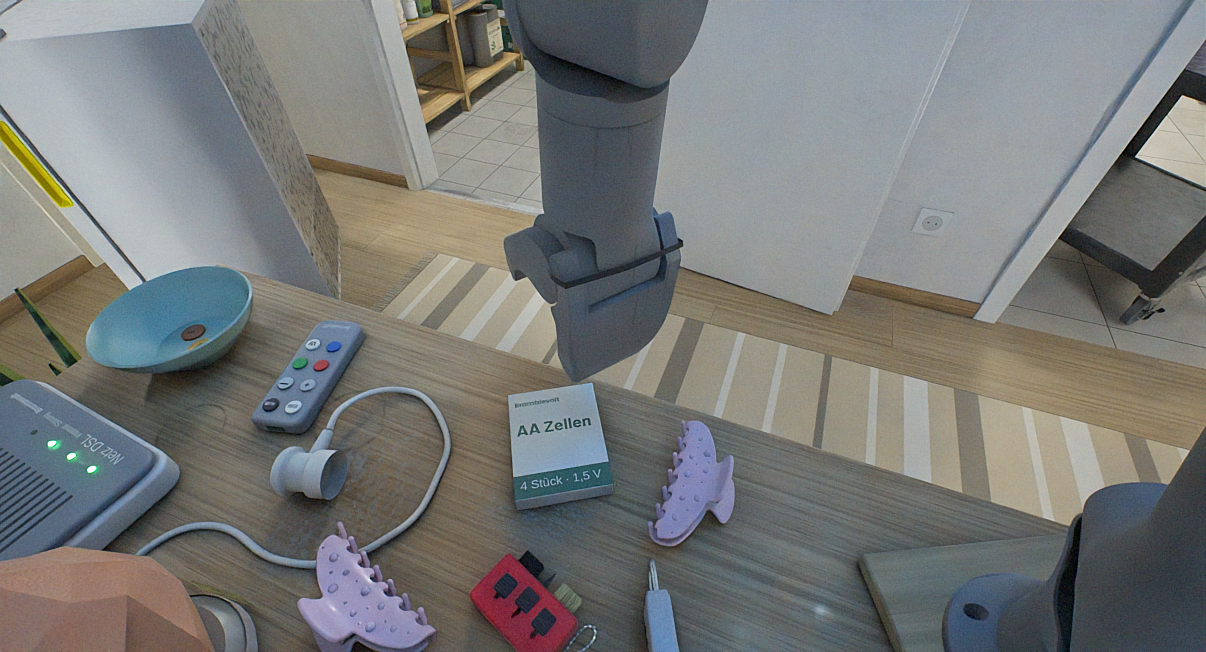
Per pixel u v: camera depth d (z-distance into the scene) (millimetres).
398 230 2027
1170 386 1478
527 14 220
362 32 1795
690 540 385
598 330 331
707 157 1532
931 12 1081
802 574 368
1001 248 1507
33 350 1601
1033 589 328
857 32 1164
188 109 1178
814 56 1234
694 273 1836
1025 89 1241
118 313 503
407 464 430
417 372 499
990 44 1210
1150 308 1569
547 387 485
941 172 1430
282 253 1478
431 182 2263
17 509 366
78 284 1815
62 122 1117
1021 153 1331
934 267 1619
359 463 431
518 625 332
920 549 367
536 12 216
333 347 497
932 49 1119
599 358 357
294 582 367
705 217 1668
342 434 451
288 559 373
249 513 402
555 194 277
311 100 2118
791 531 390
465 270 1848
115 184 1226
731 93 1381
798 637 341
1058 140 1284
